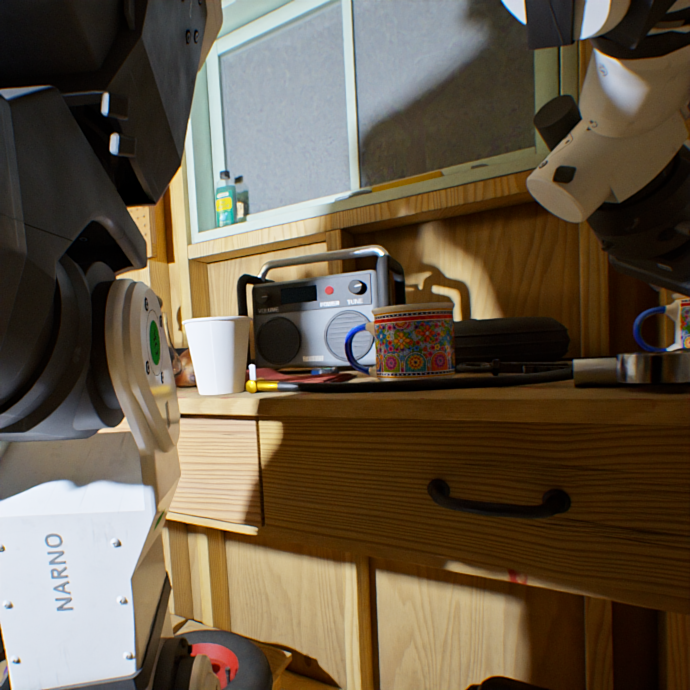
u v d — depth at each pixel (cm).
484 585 106.1
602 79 31.5
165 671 40.2
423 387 49.7
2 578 35.3
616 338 89.6
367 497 49.6
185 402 58.0
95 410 28.8
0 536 34.9
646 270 52.4
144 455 33.8
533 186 45.1
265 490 56.4
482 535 43.8
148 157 34.5
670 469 36.2
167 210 146.3
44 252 21.3
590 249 83.5
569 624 97.8
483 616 106.8
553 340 66.7
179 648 43.8
